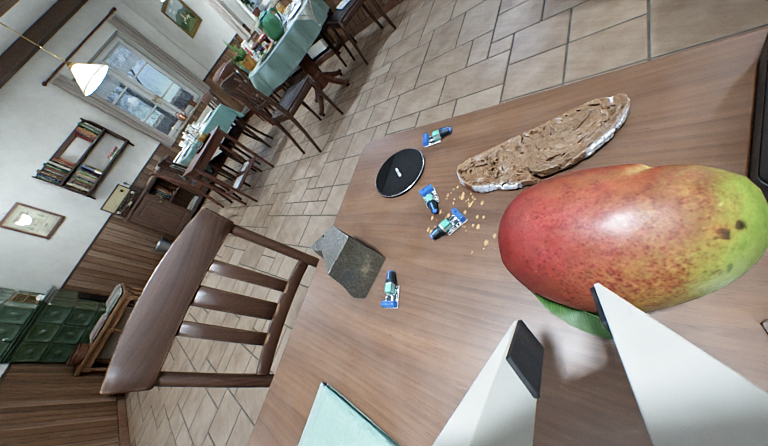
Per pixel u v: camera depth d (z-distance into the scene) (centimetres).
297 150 286.1
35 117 343.3
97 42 382.5
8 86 326.5
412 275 32.4
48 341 303.4
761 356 15.0
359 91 250.0
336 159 218.7
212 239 59.0
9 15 267.4
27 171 340.4
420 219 35.6
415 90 188.1
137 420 241.8
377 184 44.0
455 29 190.0
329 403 30.9
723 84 21.4
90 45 377.4
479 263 27.7
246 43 351.4
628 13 109.6
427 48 203.7
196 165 246.5
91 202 385.4
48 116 351.4
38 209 347.3
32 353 295.3
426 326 28.4
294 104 217.5
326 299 40.5
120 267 412.2
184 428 185.5
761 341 15.2
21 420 217.8
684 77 23.4
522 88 127.6
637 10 107.6
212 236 59.0
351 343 33.8
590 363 19.2
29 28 303.6
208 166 293.9
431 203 33.6
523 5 154.1
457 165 35.6
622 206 13.2
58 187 360.9
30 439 203.6
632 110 24.9
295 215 221.7
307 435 30.8
